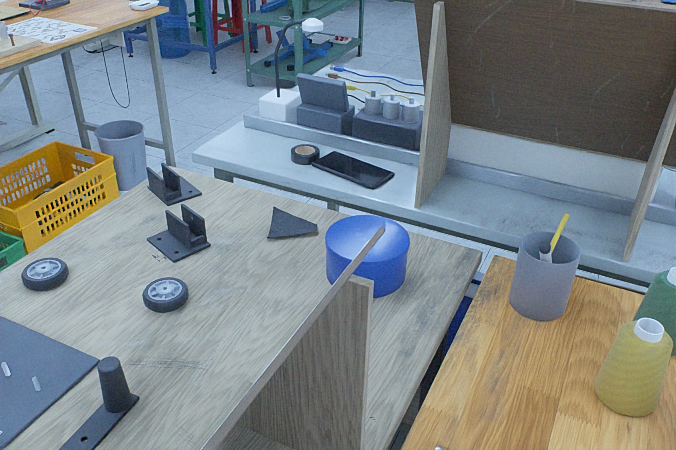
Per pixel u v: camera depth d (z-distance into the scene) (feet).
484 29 3.140
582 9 2.812
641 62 2.922
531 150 3.769
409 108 4.084
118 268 3.151
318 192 3.938
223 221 3.536
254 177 4.121
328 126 4.344
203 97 12.125
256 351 2.672
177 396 2.457
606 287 3.081
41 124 10.470
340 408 2.021
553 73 3.197
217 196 3.771
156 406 2.413
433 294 3.015
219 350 2.674
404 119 4.143
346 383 1.947
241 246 3.331
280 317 2.858
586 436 2.325
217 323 2.817
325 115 4.311
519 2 2.919
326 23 16.735
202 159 4.255
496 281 3.108
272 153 4.271
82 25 7.301
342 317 1.811
